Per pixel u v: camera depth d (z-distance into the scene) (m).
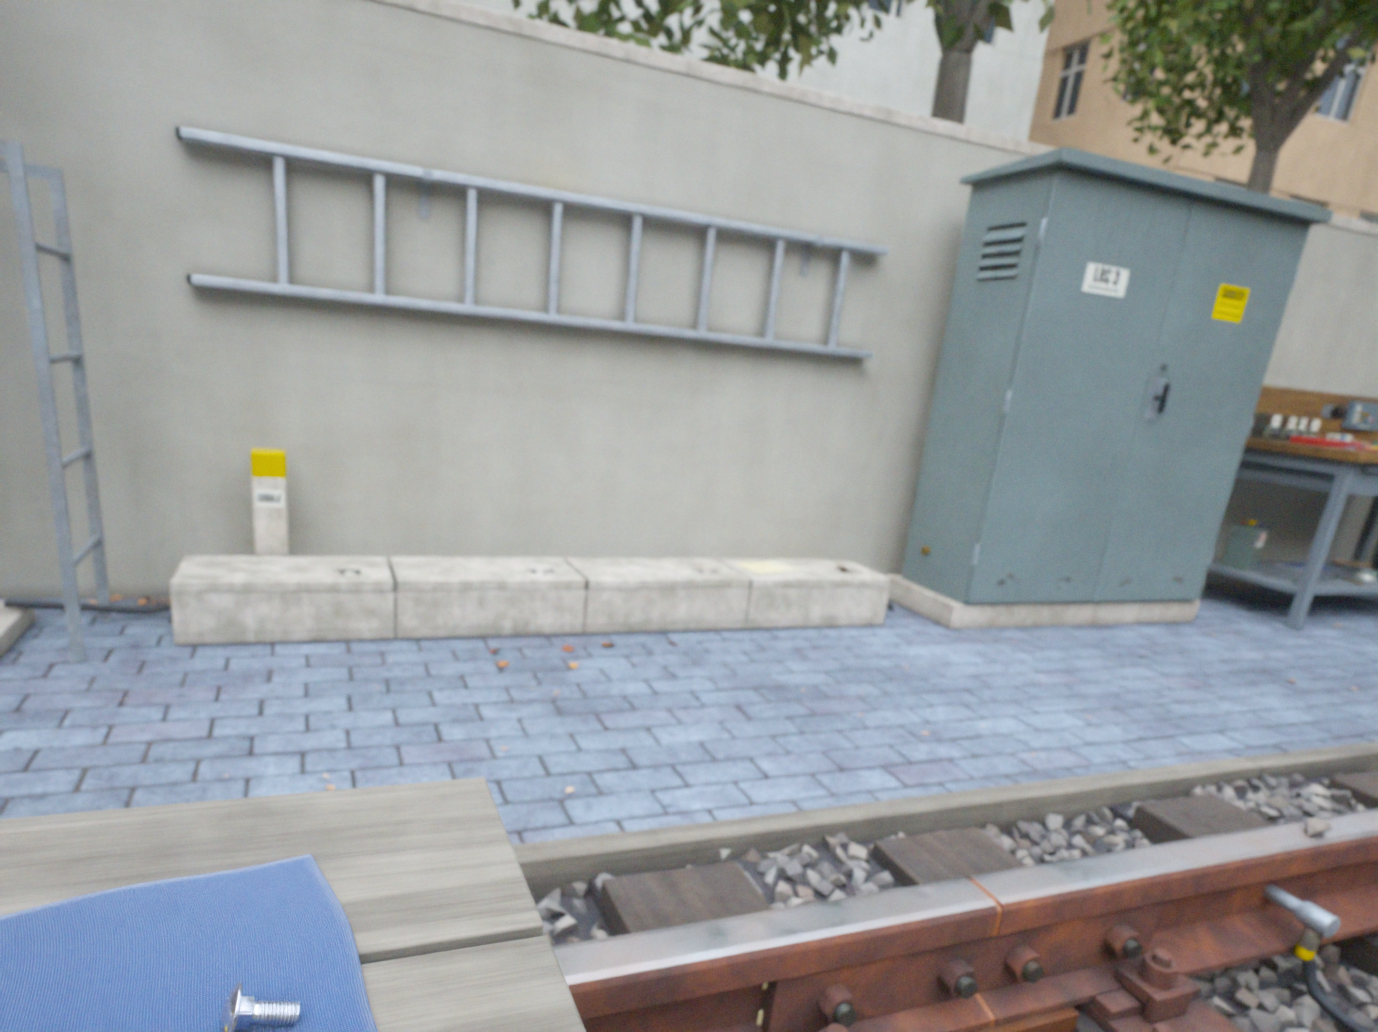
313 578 2.524
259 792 1.720
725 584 2.999
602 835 1.362
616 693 2.396
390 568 2.790
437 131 2.683
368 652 2.523
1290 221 3.269
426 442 2.970
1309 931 1.189
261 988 0.499
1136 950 1.077
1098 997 1.070
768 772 2.017
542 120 2.778
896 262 3.384
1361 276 4.326
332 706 2.138
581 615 2.840
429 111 2.659
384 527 3.011
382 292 2.720
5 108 2.316
